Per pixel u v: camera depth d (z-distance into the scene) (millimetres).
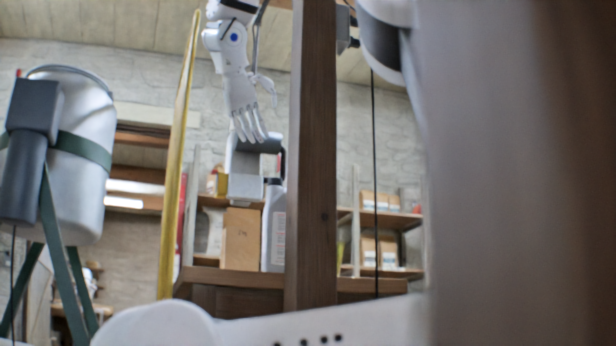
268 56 4396
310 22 1418
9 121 1180
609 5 123
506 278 111
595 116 105
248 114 1290
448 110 143
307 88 1351
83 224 1468
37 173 1195
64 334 8347
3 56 3814
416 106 630
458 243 131
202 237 3953
